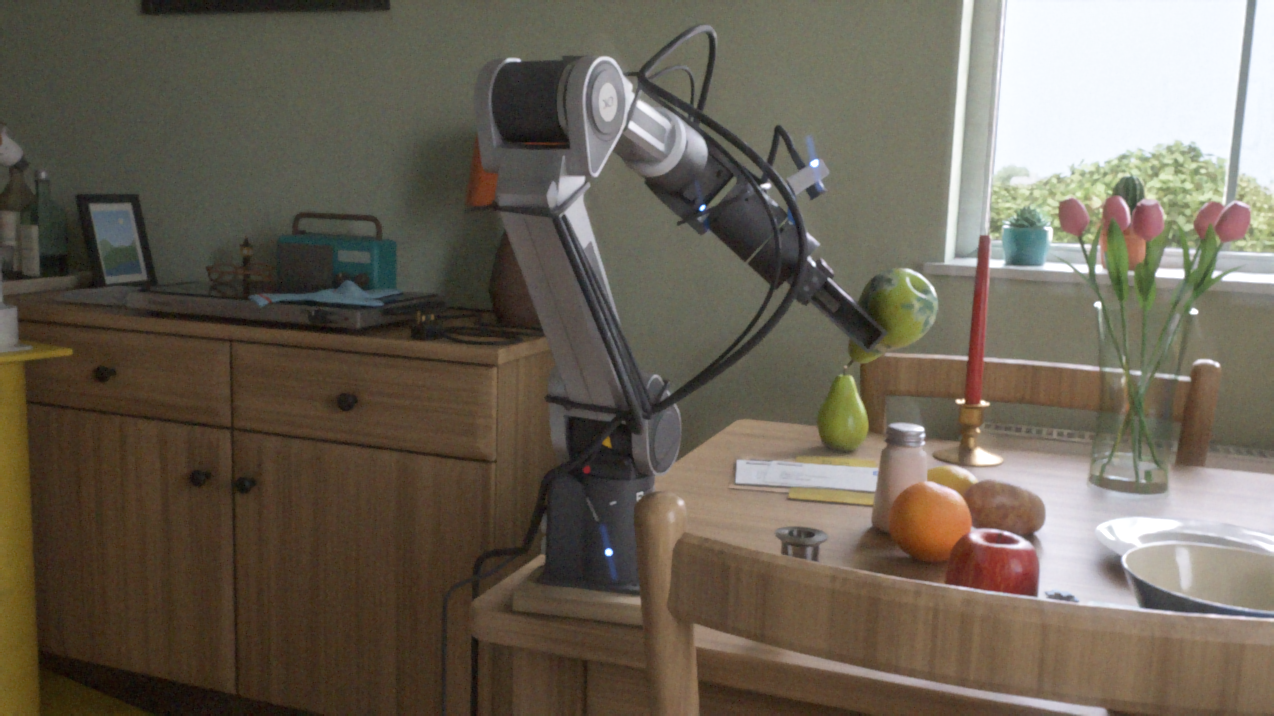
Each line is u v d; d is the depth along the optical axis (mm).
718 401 2219
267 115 2496
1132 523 1186
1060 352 1991
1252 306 1878
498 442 1911
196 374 2083
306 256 2332
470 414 1895
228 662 2146
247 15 2482
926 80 2011
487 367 1880
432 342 1914
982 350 1493
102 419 2179
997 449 1582
